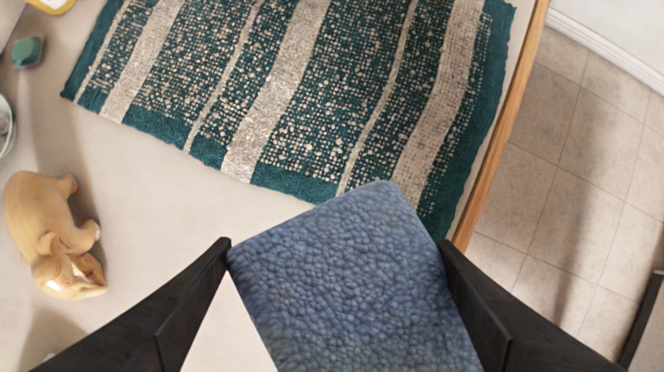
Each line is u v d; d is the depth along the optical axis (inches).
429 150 17.22
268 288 5.65
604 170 52.94
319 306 5.58
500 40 17.49
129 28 17.84
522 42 17.78
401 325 5.50
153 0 17.97
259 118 17.43
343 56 17.63
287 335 5.39
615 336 51.18
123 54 17.78
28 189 13.92
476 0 17.64
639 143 53.13
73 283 14.20
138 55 17.71
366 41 17.63
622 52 50.83
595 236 52.30
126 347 3.23
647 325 46.72
